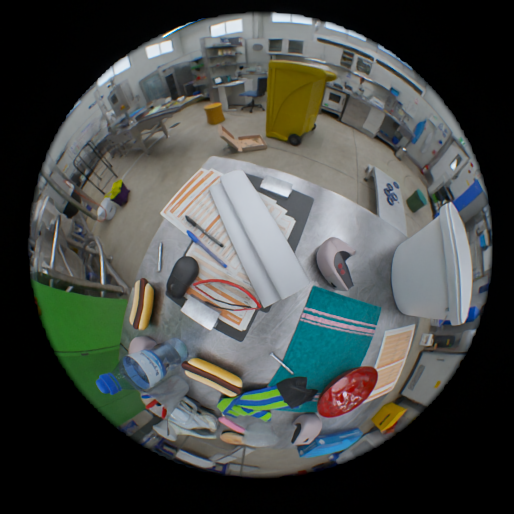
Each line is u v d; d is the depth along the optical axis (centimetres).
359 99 146.0
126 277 120.8
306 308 30.0
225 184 36.6
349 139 199.6
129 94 42.6
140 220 143.6
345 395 19.3
